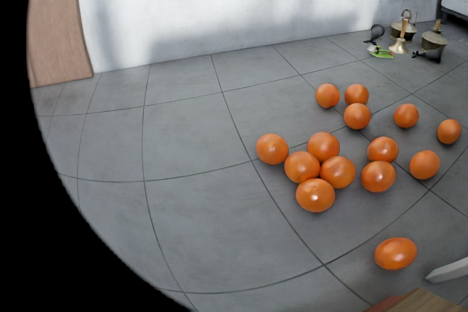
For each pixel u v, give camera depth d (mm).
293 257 227
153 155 341
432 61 1069
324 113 639
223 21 854
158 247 125
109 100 419
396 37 1275
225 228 251
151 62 693
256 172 406
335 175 370
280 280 169
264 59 895
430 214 324
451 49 1267
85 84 403
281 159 413
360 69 918
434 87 834
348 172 377
